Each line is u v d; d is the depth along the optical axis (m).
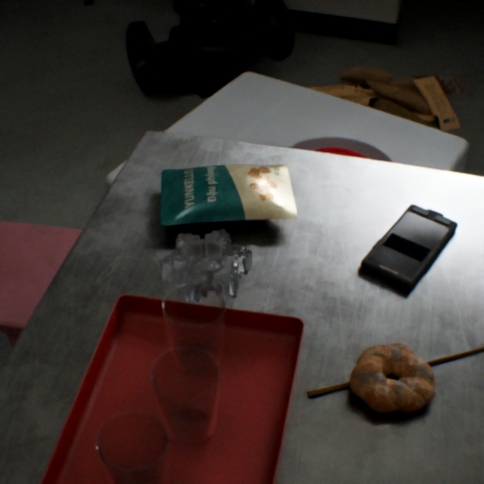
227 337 0.865
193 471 0.725
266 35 2.201
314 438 0.759
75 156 1.959
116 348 0.851
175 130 1.659
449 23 2.658
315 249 0.987
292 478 0.721
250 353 0.847
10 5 2.813
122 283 0.937
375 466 0.730
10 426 0.763
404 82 2.118
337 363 0.838
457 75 2.330
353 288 0.931
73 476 0.715
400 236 0.986
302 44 2.475
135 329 0.874
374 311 0.900
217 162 1.140
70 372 0.825
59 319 0.888
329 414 0.783
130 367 0.829
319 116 1.706
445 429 0.763
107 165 1.925
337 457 0.740
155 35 2.534
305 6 2.411
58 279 0.941
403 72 2.332
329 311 0.901
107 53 2.431
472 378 0.816
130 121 2.091
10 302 1.189
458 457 0.735
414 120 2.032
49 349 0.850
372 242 0.998
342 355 0.847
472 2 2.842
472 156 1.967
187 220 0.996
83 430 0.760
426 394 0.773
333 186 1.094
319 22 2.508
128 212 1.046
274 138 1.633
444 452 0.740
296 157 1.150
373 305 0.908
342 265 0.964
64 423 0.734
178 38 2.139
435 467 0.726
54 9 2.753
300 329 0.853
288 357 0.842
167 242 0.997
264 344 0.857
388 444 0.751
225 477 0.720
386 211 1.049
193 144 1.178
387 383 0.779
